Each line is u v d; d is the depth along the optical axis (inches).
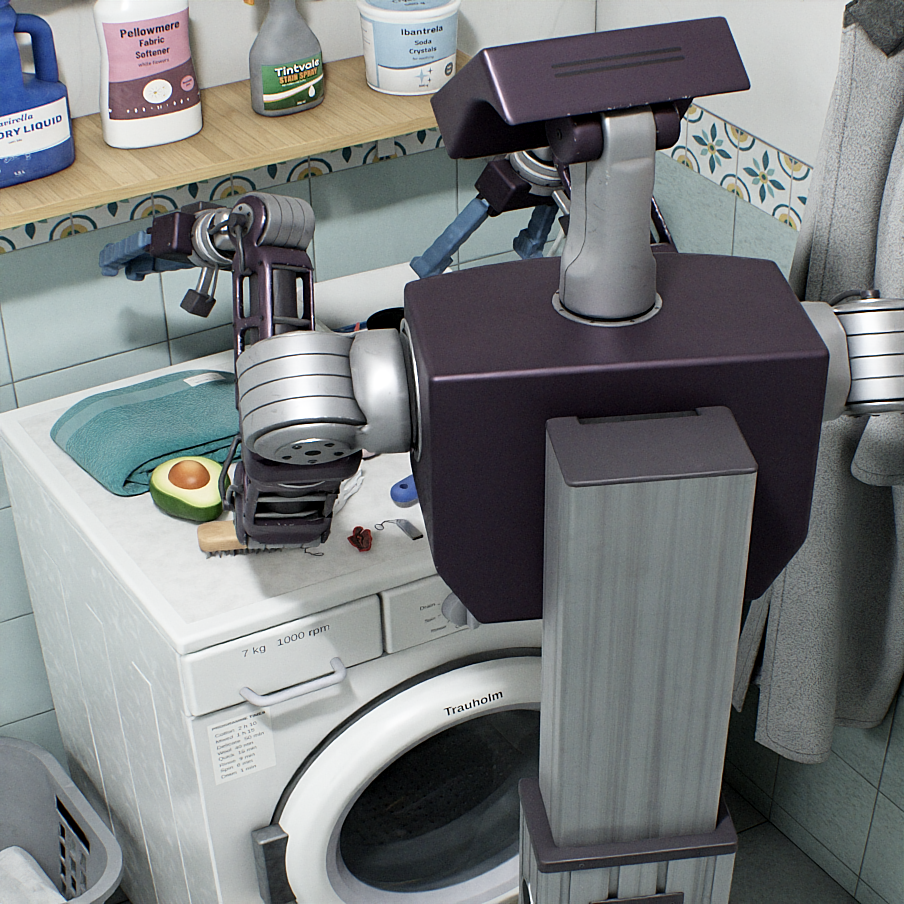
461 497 60.68
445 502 60.73
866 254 80.36
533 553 62.54
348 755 86.35
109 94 83.48
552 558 59.86
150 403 90.27
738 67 56.52
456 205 102.39
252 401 61.79
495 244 105.24
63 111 81.86
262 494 70.13
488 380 57.93
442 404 58.28
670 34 56.03
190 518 84.77
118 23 81.08
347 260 101.14
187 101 84.78
